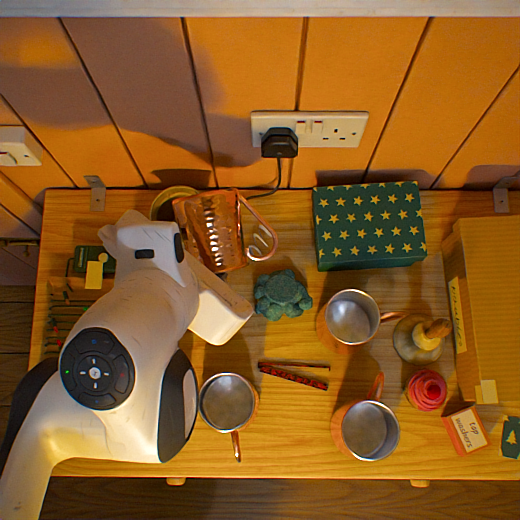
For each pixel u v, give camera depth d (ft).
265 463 2.969
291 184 3.282
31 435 1.818
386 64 2.143
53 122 2.598
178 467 2.969
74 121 2.587
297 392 3.048
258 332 3.122
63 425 1.846
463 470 2.951
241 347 3.105
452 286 3.049
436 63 2.138
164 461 1.885
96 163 3.024
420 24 1.922
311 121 2.499
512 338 2.722
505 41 2.009
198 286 2.270
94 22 1.923
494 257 2.812
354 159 2.948
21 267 5.024
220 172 3.127
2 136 2.601
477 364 2.710
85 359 1.628
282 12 1.367
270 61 2.135
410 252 2.937
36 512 1.757
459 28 1.943
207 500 5.304
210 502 5.300
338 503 5.287
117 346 1.616
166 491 5.326
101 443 1.840
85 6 1.363
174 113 2.506
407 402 3.031
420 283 3.174
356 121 2.497
